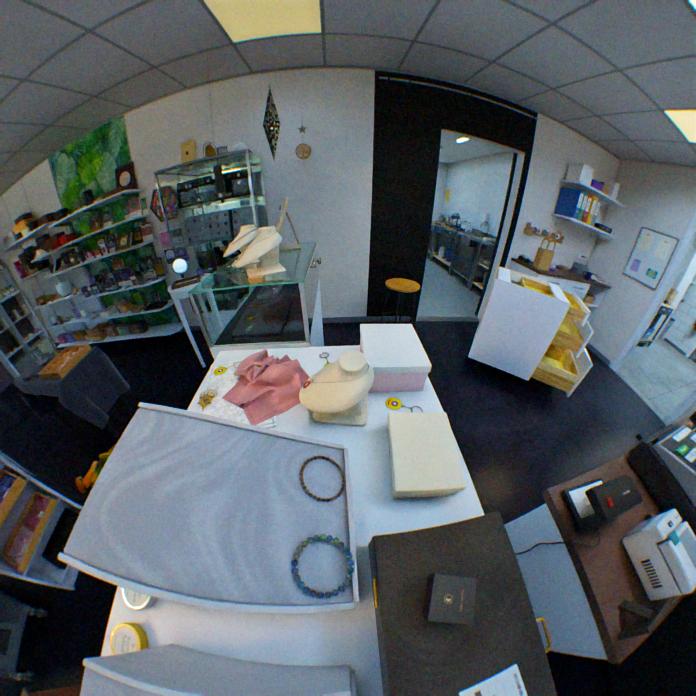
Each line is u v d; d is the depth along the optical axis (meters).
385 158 1.580
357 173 1.660
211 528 0.182
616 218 1.577
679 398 1.445
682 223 0.841
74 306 2.028
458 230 3.841
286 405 0.522
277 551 0.193
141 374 1.885
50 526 0.575
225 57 0.760
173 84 0.872
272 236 0.617
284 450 0.291
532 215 1.852
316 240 2.032
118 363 2.020
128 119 1.001
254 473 0.249
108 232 1.608
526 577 0.466
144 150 1.231
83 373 0.986
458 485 0.326
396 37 0.696
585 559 0.308
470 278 3.596
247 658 0.156
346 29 0.646
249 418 0.483
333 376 0.433
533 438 1.363
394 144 1.500
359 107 1.290
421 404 0.527
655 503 0.338
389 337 0.597
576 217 1.576
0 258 1.249
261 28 0.571
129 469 0.188
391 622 0.163
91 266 1.785
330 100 1.241
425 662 0.125
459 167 3.999
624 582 0.225
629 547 0.273
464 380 1.869
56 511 0.646
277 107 1.240
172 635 0.156
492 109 1.225
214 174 1.210
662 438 0.413
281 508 0.231
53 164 0.958
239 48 0.705
